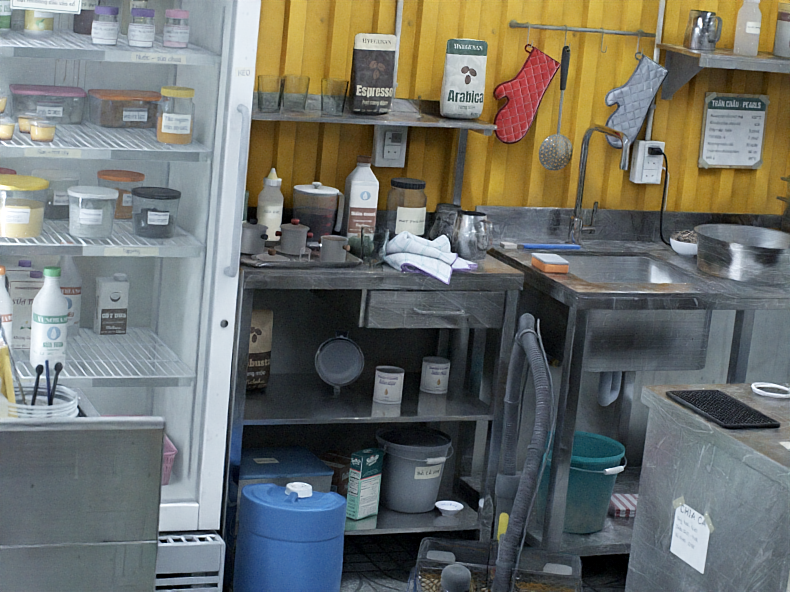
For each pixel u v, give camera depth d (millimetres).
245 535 4462
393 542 5242
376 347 5215
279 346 5106
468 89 4965
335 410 4783
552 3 5168
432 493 4993
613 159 5354
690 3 5355
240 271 4533
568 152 5221
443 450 4966
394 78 5029
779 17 5256
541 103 5228
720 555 3276
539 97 5145
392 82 4890
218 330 4182
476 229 4887
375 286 4651
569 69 5260
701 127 5438
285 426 5168
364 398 4919
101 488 2773
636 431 5600
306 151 5026
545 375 3782
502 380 4863
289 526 4399
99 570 2800
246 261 4538
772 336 5706
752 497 3185
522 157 5269
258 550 4431
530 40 5194
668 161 5449
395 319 4688
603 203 5386
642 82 5253
